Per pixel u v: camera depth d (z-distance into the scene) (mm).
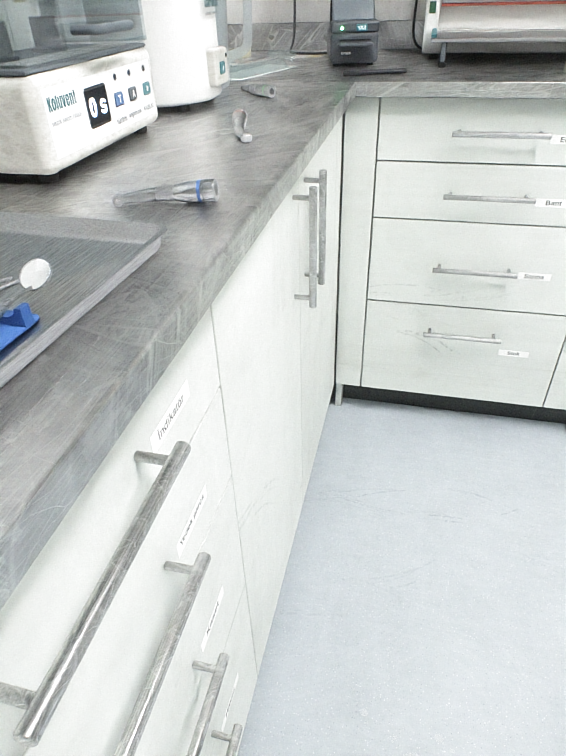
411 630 1089
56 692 249
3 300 329
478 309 1351
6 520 214
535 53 1371
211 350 509
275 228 696
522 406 1565
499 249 1250
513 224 1217
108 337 322
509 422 1581
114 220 435
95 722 364
